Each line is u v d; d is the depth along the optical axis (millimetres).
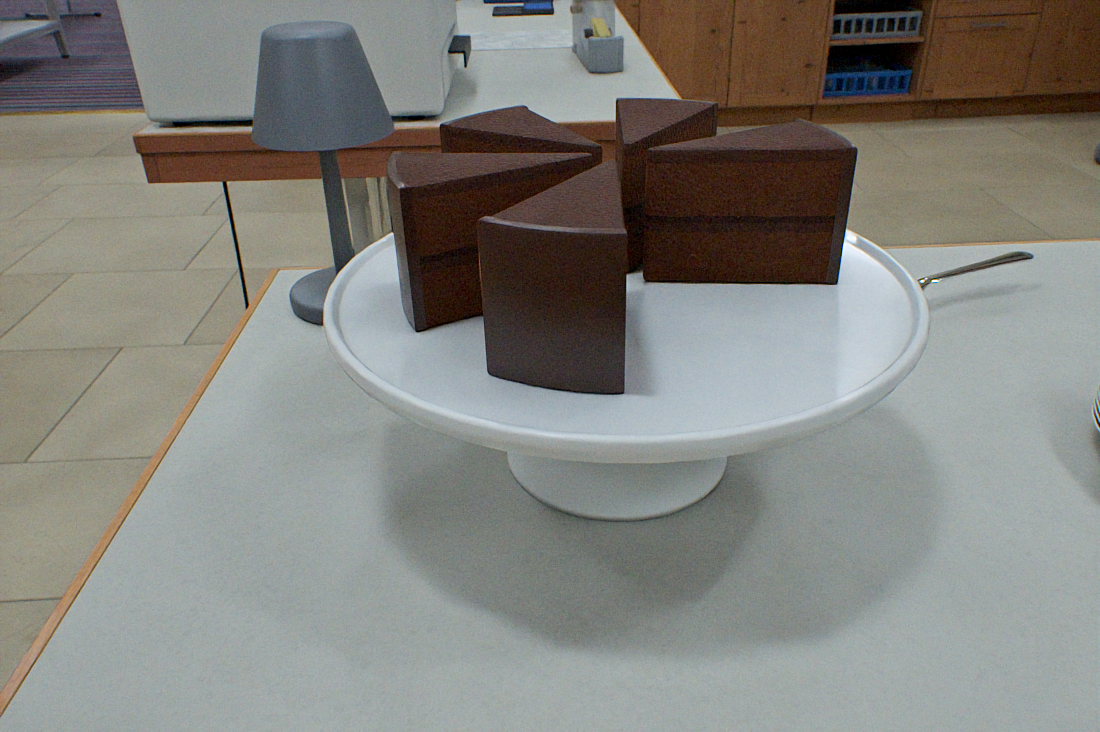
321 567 428
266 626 395
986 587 406
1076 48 3834
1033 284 691
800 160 417
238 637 390
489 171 396
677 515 455
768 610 396
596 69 1450
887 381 356
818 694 355
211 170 1199
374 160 1198
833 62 4453
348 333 412
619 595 406
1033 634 381
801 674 364
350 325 420
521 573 420
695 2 3690
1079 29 3797
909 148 3622
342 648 382
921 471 483
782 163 418
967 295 677
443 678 367
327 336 406
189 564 432
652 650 377
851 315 416
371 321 423
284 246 2836
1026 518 447
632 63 1522
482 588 412
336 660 377
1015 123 3905
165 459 511
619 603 401
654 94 1309
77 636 394
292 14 1122
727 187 426
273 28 588
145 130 1186
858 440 510
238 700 360
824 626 387
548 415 345
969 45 3812
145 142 1175
